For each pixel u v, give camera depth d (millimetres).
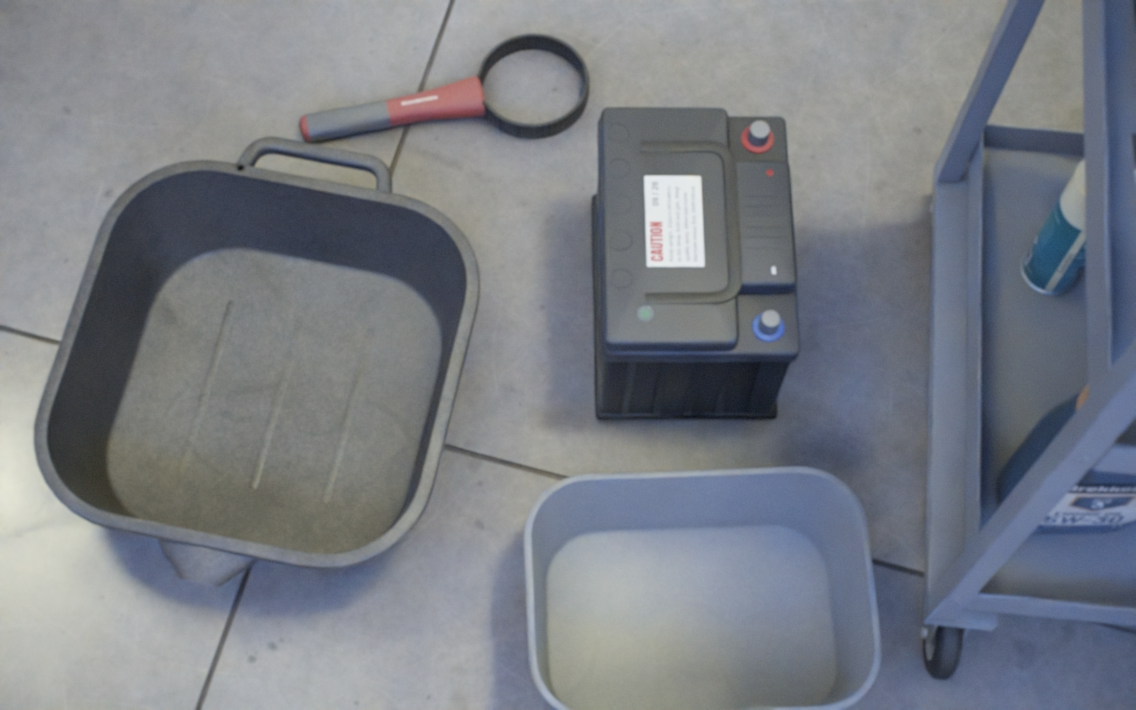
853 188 1820
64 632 1629
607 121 1626
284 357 1732
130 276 1700
